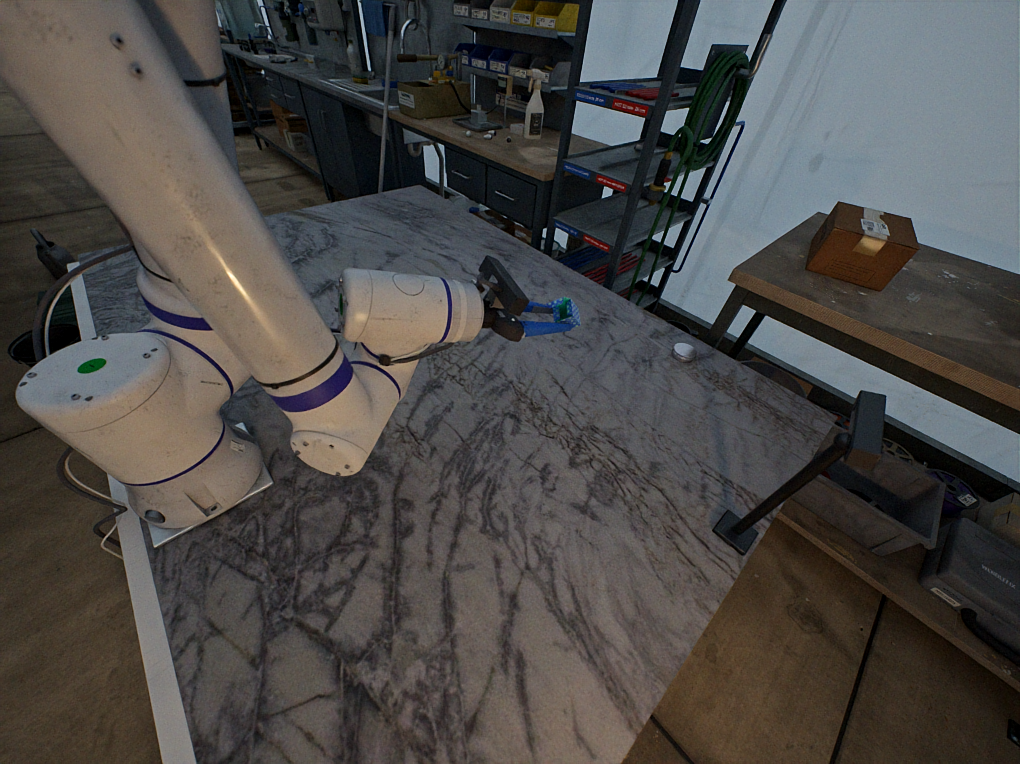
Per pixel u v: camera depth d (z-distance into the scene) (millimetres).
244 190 328
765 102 1622
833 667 1148
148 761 920
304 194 3448
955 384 822
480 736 480
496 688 514
